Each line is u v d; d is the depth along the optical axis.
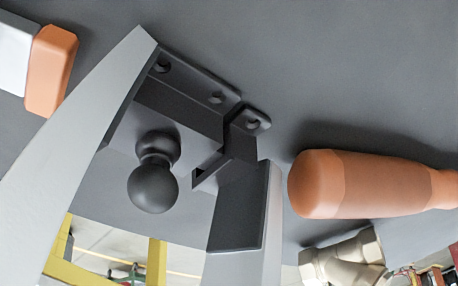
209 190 0.105
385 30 0.074
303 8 0.070
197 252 3.060
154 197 0.068
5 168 0.118
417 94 0.094
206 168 0.099
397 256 0.281
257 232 0.080
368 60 0.083
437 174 0.116
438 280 5.791
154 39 0.075
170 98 0.082
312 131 0.107
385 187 0.101
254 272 0.074
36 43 0.061
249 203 0.089
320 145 0.114
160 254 0.498
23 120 0.095
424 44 0.077
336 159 0.101
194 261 3.325
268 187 0.091
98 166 0.118
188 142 0.085
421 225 0.208
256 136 0.104
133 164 0.118
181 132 0.082
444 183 0.116
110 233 2.623
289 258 0.230
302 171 0.103
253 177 0.095
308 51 0.080
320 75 0.087
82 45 0.074
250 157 0.095
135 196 0.069
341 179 0.097
